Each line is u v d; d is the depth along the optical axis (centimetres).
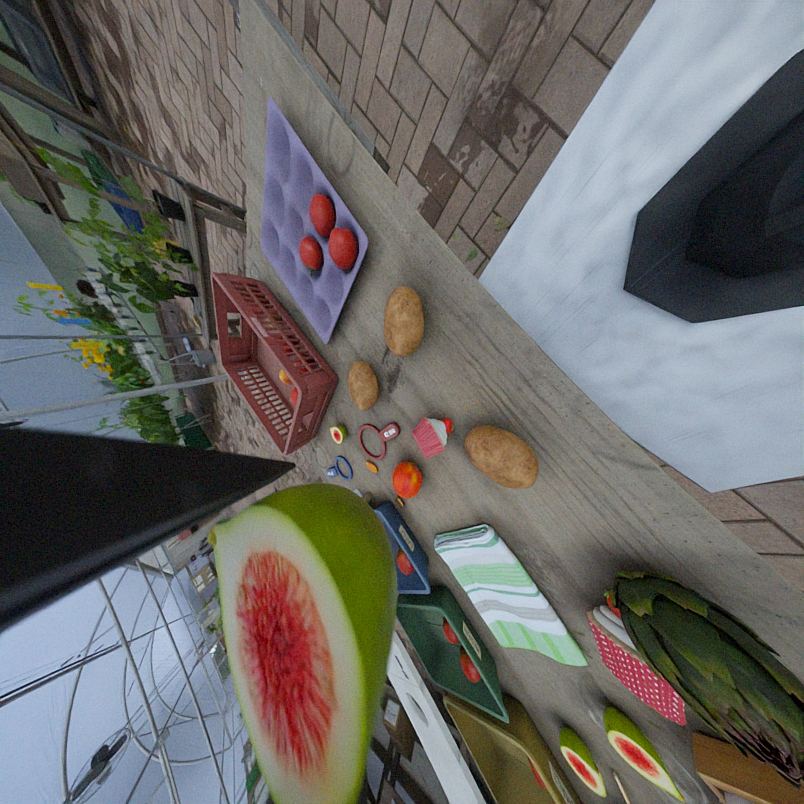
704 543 22.7
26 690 173.9
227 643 5.1
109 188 258.6
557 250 30.7
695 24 22.7
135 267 153.8
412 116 89.7
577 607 32.2
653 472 22.8
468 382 31.0
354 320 40.9
